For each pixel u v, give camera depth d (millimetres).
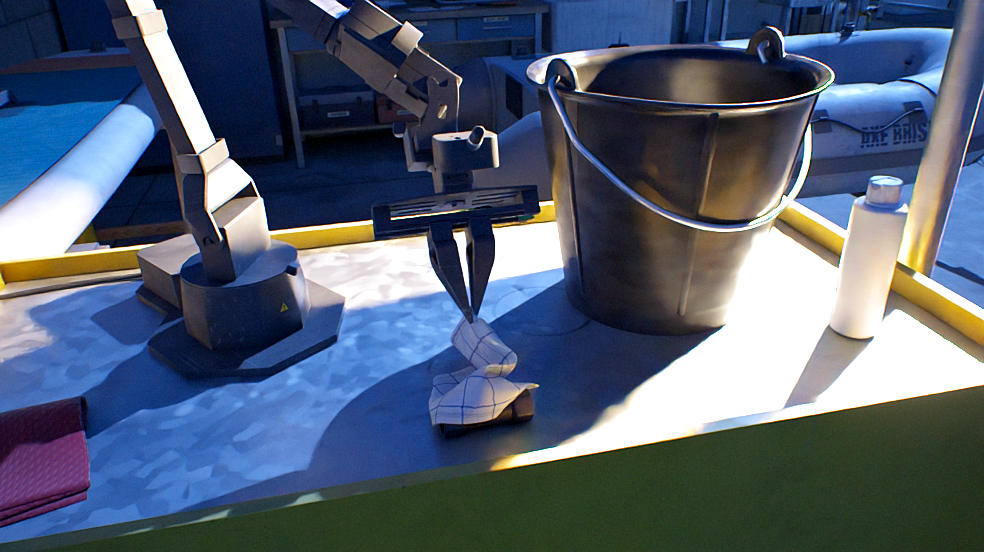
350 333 800
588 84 871
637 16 4479
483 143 550
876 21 9184
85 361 764
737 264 740
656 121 639
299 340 769
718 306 764
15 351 786
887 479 663
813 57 3263
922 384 637
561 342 770
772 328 783
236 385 716
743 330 781
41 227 1360
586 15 4407
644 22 4505
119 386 720
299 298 782
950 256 3017
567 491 581
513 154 2193
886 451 645
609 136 668
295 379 722
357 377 722
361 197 3874
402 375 723
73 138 1784
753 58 827
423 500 552
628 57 880
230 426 657
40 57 3614
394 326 811
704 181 664
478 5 4312
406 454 616
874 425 627
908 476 668
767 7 5267
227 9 4010
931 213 850
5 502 571
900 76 3078
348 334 798
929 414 636
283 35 4029
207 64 4110
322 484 586
